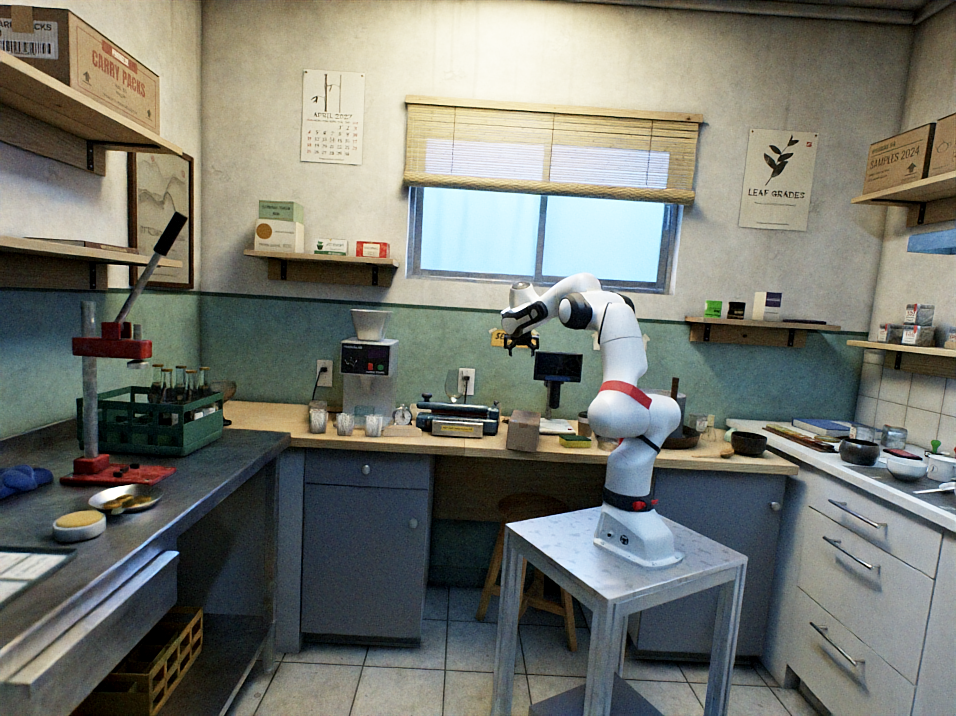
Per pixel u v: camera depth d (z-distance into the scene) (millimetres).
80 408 1439
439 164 2231
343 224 2281
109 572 869
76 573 849
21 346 1385
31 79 1099
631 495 1284
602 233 2372
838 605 1667
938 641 1324
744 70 2219
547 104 2196
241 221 2276
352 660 1935
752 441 1917
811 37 2205
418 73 2210
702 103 2233
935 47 2101
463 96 2222
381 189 2265
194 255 2239
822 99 2235
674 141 2227
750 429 2189
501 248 2412
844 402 2390
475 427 1944
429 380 2364
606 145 2316
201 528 1896
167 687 1488
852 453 1730
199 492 1213
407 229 2288
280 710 1685
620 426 1239
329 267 2286
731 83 2224
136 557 942
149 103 1502
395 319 2330
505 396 2375
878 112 2243
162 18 1911
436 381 2364
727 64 2215
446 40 2195
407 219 2280
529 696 1811
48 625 742
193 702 1447
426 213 2391
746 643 1972
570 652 2056
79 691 823
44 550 898
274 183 2258
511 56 2205
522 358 2355
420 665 1931
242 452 1527
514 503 2102
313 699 1739
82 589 808
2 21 1189
